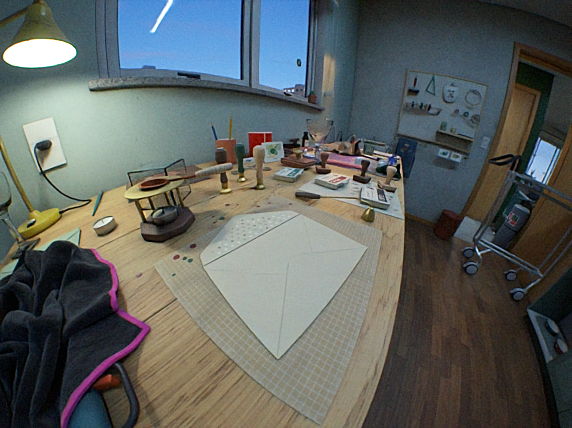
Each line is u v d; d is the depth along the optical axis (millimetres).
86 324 70
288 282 144
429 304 790
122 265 142
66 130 208
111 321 87
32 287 70
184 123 466
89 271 110
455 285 881
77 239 159
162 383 65
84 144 257
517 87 761
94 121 257
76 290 88
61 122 192
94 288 104
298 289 138
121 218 224
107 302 90
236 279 144
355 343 97
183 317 108
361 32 1146
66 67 146
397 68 1155
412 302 821
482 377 350
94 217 221
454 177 1254
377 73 1295
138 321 95
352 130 1758
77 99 201
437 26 712
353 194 341
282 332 105
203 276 145
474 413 239
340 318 115
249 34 542
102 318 86
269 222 229
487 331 536
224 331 103
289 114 878
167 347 86
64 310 72
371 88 1410
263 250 180
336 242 196
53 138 186
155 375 68
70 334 57
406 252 1228
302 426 55
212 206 271
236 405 64
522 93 748
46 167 190
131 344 77
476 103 836
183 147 498
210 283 139
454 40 693
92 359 53
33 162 163
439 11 615
